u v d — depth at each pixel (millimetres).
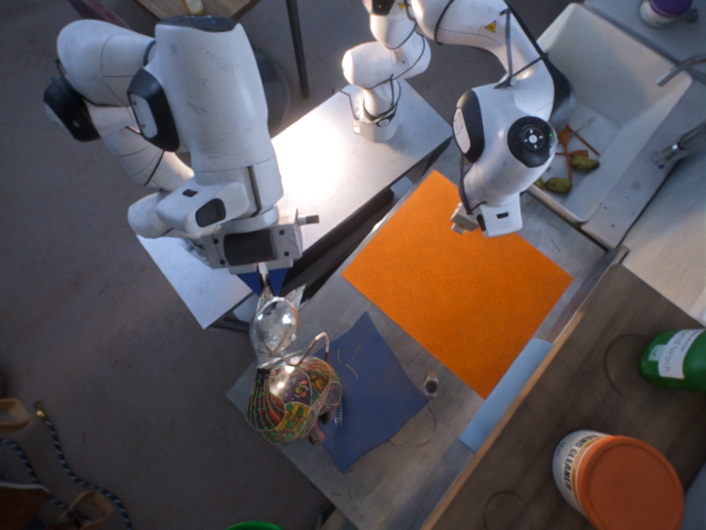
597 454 402
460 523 451
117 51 504
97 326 1945
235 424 1840
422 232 1144
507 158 510
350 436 1006
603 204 1179
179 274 1267
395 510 966
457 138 607
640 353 502
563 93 553
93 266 2021
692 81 1294
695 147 1201
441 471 989
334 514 1619
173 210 351
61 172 2151
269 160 380
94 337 1931
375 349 1062
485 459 468
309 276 1872
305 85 2181
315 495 1769
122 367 1897
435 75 2342
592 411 484
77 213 2093
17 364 1895
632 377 495
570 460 431
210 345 1929
